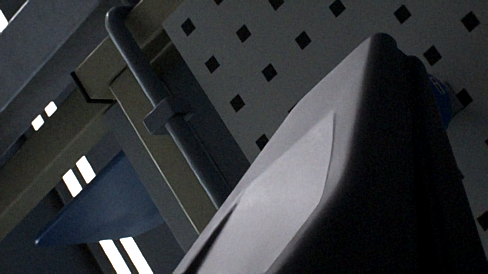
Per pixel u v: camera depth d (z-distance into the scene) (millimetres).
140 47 1084
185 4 1054
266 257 102
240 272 105
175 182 1067
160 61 1147
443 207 101
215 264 110
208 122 1184
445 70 925
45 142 1206
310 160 108
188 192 1059
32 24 1167
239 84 1024
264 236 105
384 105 106
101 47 1107
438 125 111
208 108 1201
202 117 1182
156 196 1135
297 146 112
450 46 923
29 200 1244
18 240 3138
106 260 3253
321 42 983
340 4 973
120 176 1255
